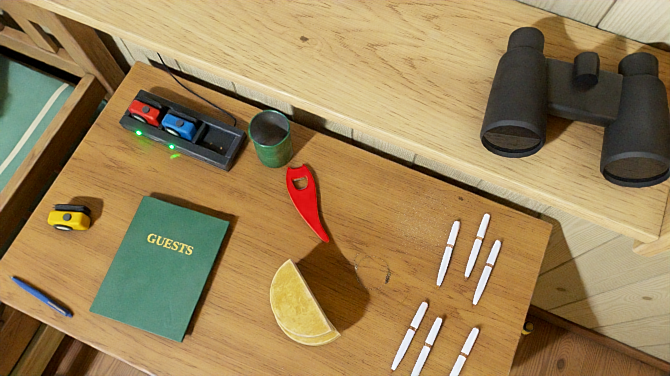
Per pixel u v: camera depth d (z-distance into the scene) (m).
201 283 0.895
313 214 0.949
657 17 0.504
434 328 0.873
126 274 0.900
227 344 0.878
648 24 0.516
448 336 0.883
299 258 0.931
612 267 1.073
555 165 0.486
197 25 0.543
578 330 1.564
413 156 0.998
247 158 1.001
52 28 0.977
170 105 1.009
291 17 0.547
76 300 0.904
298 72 0.522
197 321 0.891
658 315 1.213
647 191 0.477
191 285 0.894
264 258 0.931
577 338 1.604
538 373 1.567
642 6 0.501
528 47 0.484
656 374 1.566
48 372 1.566
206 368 0.864
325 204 0.968
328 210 0.964
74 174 0.989
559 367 1.573
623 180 0.476
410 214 0.961
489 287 0.913
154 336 0.882
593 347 1.594
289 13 0.549
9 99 1.250
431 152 0.494
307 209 0.953
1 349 1.175
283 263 0.928
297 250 0.936
